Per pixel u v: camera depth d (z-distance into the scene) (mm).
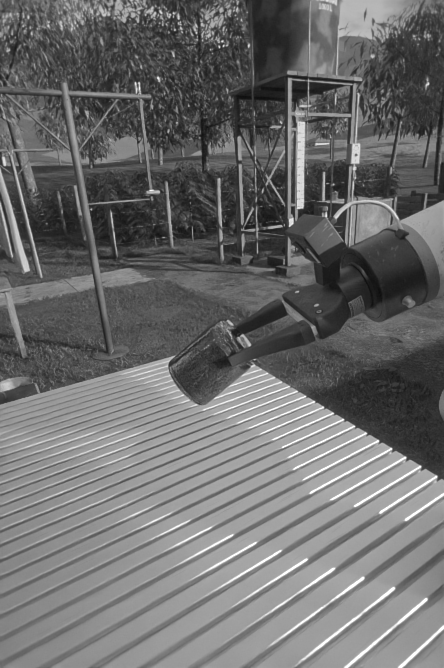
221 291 5026
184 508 728
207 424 968
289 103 4874
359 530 670
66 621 546
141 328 3891
